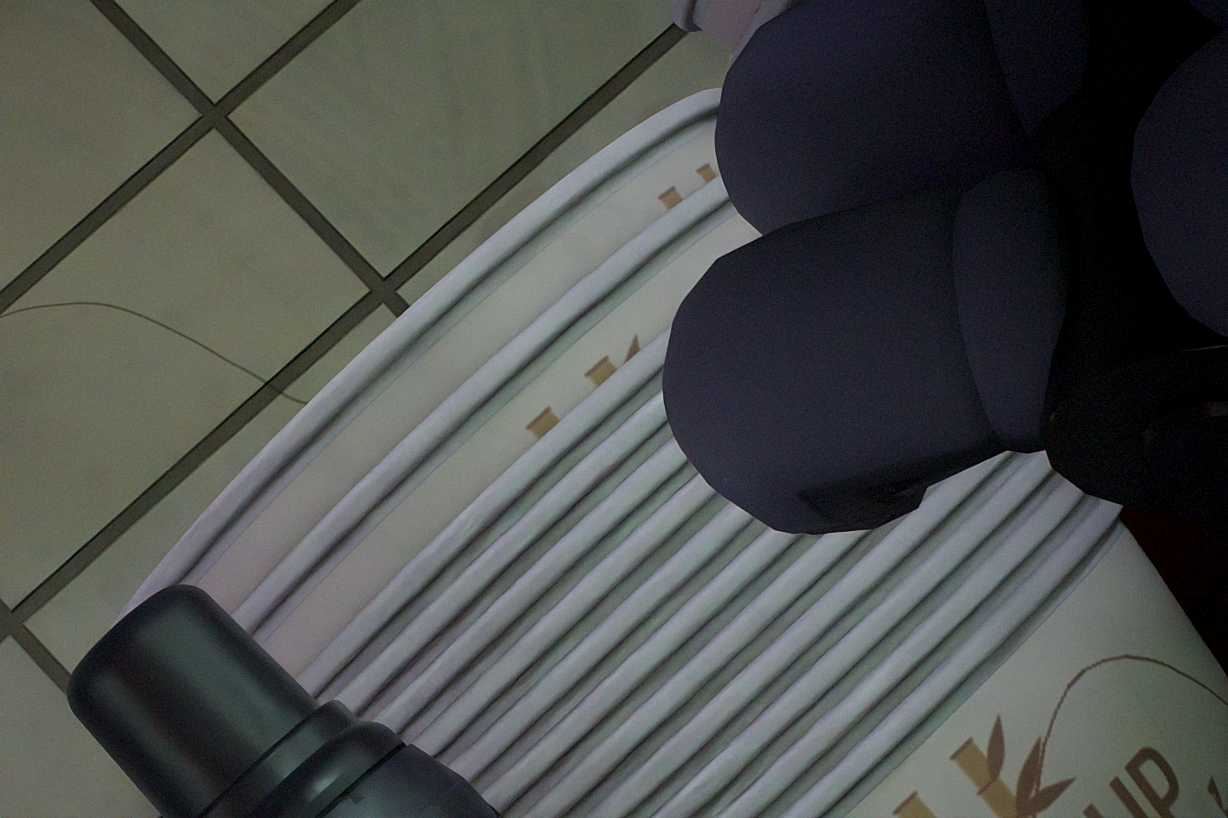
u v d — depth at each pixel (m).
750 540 0.455
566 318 0.456
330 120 0.649
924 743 0.452
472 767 0.460
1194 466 0.108
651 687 0.453
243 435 0.641
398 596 0.458
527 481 0.453
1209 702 0.481
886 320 0.109
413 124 0.650
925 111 0.120
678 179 0.476
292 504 0.463
